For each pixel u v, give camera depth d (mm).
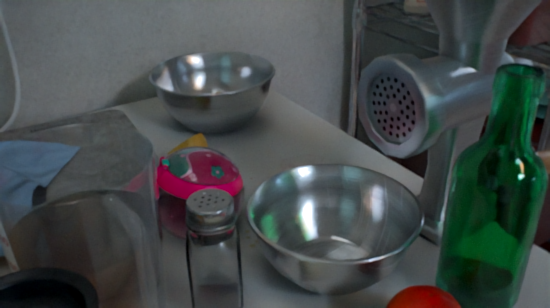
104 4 735
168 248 498
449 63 430
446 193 493
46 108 752
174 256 488
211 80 775
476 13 397
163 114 755
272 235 477
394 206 475
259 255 487
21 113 737
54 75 739
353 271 391
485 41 419
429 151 491
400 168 614
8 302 303
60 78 745
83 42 741
